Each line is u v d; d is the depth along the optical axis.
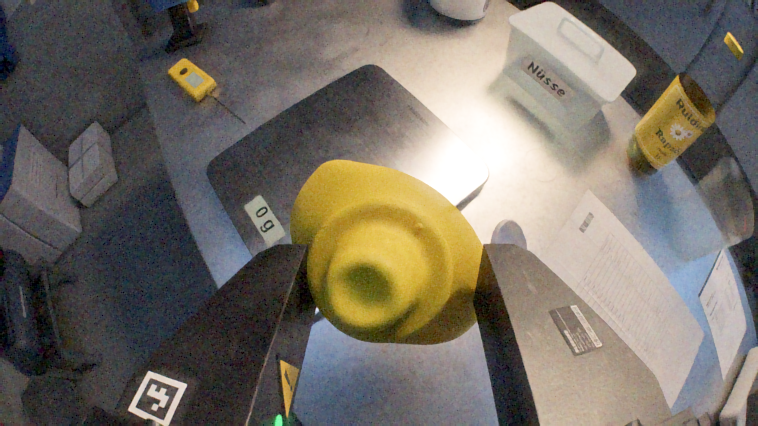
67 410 0.570
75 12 0.797
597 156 0.422
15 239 0.849
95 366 1.026
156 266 1.234
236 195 0.373
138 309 1.156
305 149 0.397
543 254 0.366
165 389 0.054
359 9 0.536
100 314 1.129
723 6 0.602
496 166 0.411
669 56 1.201
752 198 0.983
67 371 0.895
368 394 0.311
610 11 1.385
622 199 0.396
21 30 0.519
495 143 0.424
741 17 0.522
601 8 1.427
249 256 0.364
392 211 0.088
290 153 0.395
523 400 0.059
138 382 0.055
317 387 0.312
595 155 0.423
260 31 0.517
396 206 0.088
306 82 0.463
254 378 0.061
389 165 0.389
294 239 0.122
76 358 0.865
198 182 0.400
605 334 0.066
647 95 1.511
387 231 0.086
